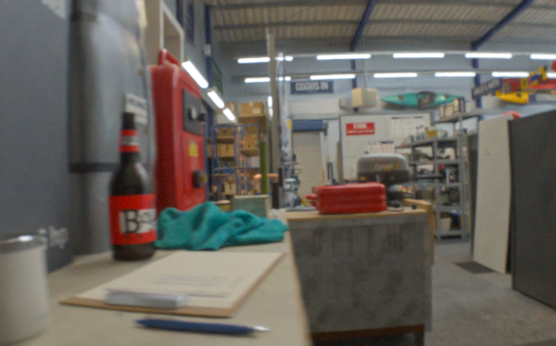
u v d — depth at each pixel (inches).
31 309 12.85
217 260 25.33
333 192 83.62
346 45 560.01
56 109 24.77
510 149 114.85
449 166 231.44
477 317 96.55
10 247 12.37
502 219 137.00
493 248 141.90
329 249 83.05
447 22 489.33
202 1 414.58
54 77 24.49
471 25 503.02
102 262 26.29
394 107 558.87
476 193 166.51
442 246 191.66
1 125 18.65
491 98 559.10
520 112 552.23
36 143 22.16
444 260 162.27
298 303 16.86
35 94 22.10
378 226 83.11
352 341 89.36
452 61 559.79
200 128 53.48
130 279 20.86
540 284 100.70
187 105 47.72
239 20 480.49
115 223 26.12
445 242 201.29
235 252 27.83
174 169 44.18
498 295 111.54
